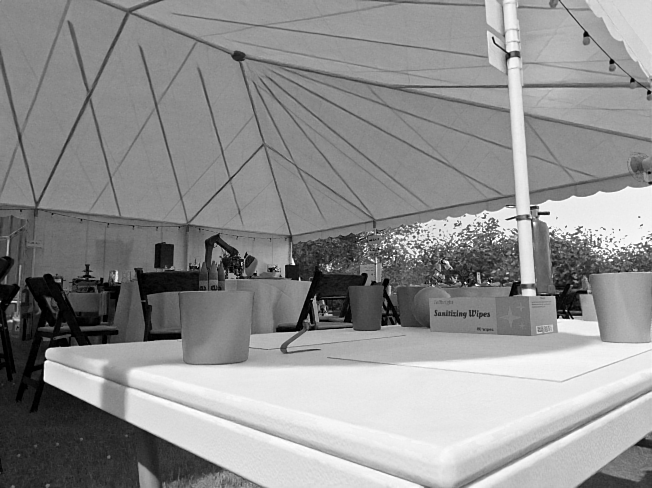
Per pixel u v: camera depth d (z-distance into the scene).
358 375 0.344
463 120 6.742
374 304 0.886
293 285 3.375
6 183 7.933
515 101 1.886
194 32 6.049
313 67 6.492
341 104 7.108
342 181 9.342
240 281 3.127
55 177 8.103
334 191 9.769
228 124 7.938
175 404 0.328
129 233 9.887
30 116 6.723
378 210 10.146
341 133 7.776
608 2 2.893
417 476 0.175
